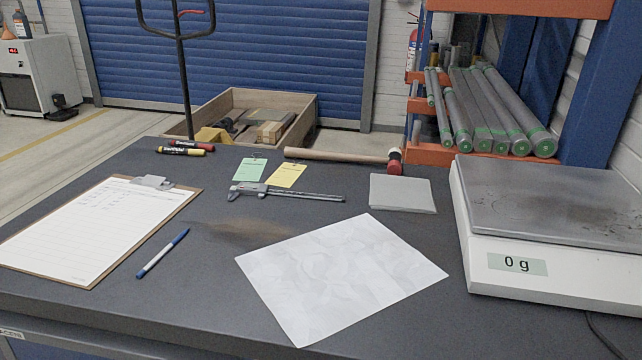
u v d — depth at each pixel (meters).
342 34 3.322
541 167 0.848
